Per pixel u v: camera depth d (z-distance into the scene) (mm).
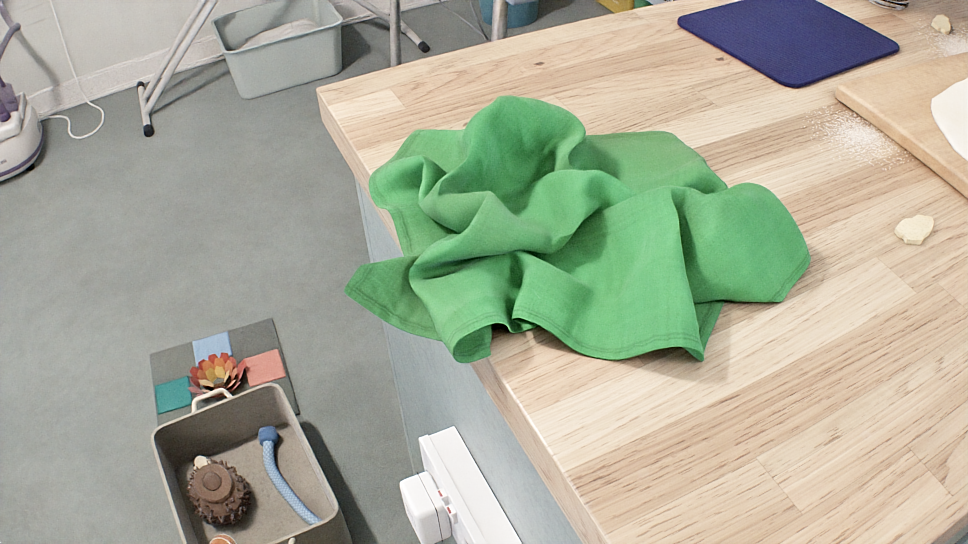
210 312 1812
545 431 414
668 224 473
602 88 685
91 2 2526
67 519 1375
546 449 406
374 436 1518
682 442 401
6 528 1350
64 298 1880
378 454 1485
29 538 1336
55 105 2669
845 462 379
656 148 594
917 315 453
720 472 384
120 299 1865
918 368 421
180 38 2547
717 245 464
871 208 537
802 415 406
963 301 458
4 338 1776
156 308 1833
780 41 737
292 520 1371
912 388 410
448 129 647
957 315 449
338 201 2112
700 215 471
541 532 557
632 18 797
